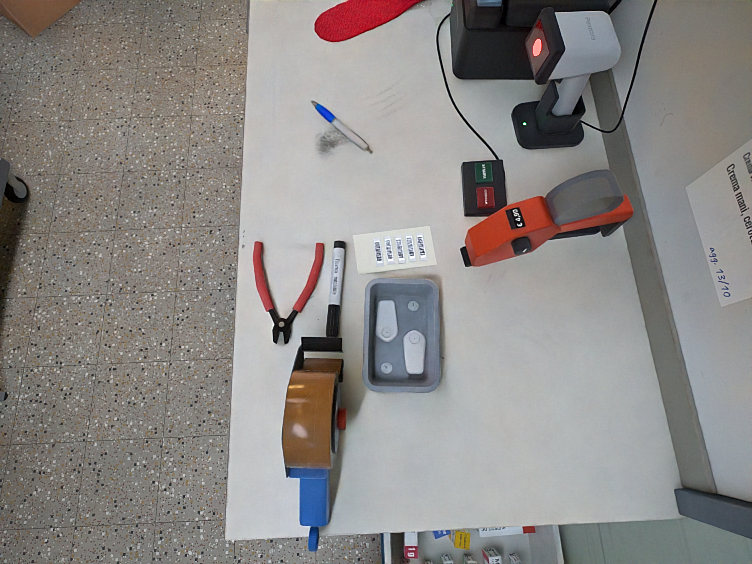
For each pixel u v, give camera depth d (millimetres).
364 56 734
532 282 618
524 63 676
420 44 741
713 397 494
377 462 550
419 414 567
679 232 537
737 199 451
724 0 457
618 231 640
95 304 1538
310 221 647
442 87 715
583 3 587
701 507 493
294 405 438
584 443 556
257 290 609
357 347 592
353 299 612
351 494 540
